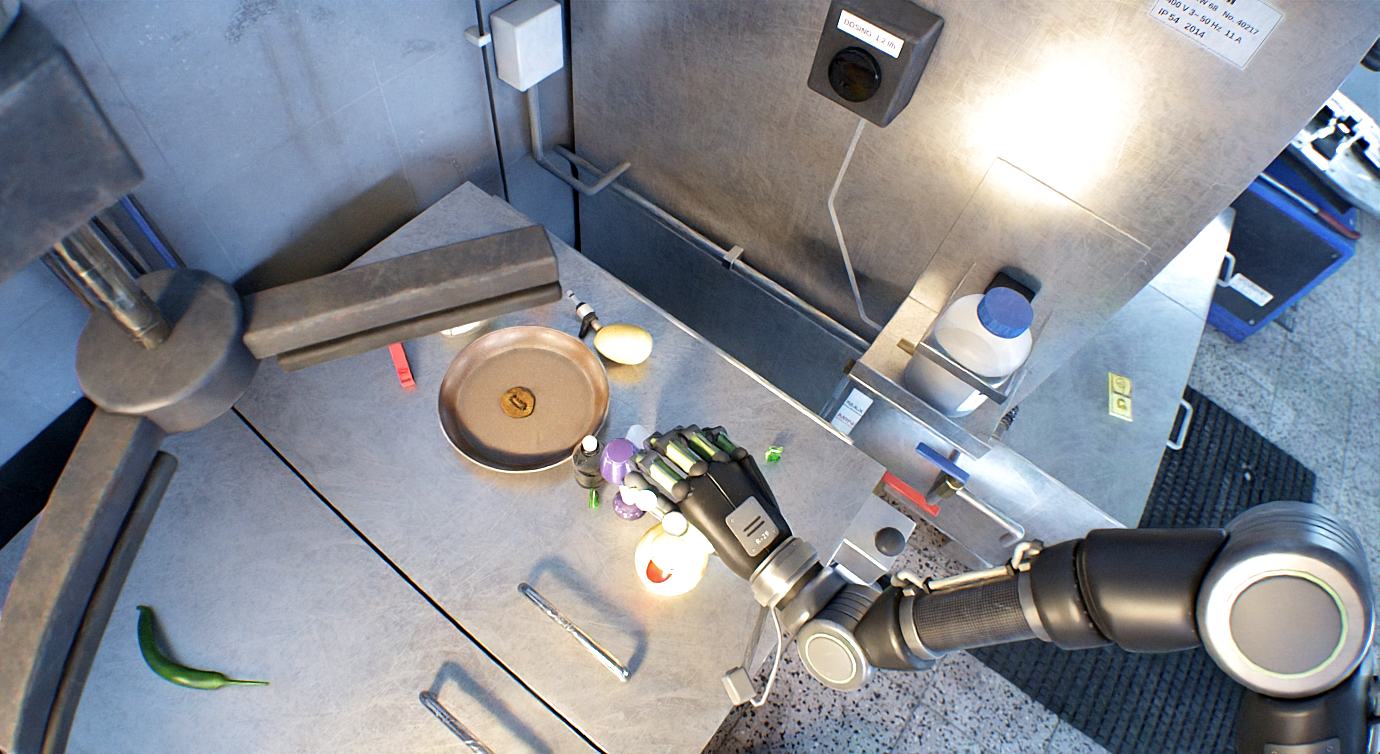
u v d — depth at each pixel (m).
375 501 0.760
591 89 1.229
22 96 0.164
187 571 0.692
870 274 1.115
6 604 0.247
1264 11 0.548
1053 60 0.713
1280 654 0.300
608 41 1.118
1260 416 1.926
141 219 0.673
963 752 1.370
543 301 0.396
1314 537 0.301
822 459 0.851
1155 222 0.760
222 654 0.655
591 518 0.779
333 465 0.776
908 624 0.474
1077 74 0.707
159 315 0.309
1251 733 0.320
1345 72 0.530
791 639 1.461
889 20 0.735
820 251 1.151
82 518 0.272
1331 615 0.284
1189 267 1.499
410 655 0.681
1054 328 0.953
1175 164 0.701
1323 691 0.292
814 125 0.981
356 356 0.853
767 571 0.541
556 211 1.515
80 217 0.202
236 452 0.769
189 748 0.604
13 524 0.785
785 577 0.533
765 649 0.725
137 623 0.656
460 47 1.003
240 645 0.662
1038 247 0.882
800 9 0.865
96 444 0.291
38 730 0.236
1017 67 0.744
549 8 1.027
